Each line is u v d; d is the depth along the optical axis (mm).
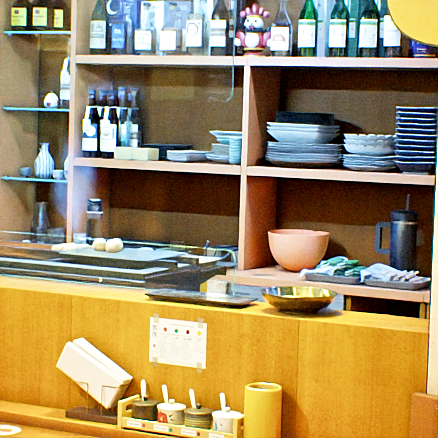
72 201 5680
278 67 5395
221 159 5423
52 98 5812
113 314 3213
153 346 3166
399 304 5359
